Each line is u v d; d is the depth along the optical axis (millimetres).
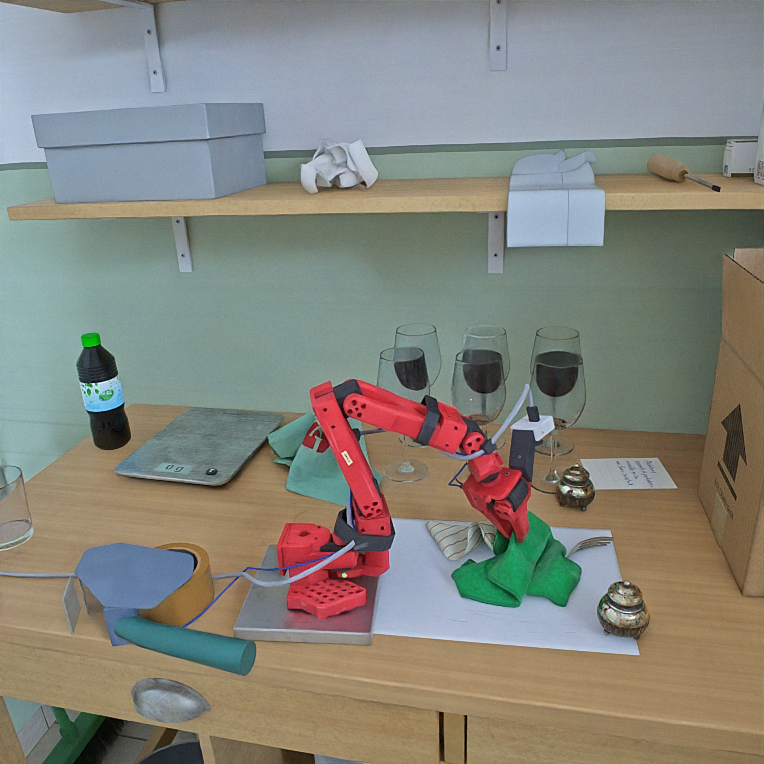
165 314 1247
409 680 655
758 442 704
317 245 1131
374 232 1101
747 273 715
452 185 935
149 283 1230
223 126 917
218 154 919
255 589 767
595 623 714
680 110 936
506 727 673
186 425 1182
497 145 1008
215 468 1032
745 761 624
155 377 1306
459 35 962
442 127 1016
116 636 709
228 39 1035
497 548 799
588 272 1049
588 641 691
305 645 705
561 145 988
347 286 1147
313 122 1055
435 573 805
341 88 1026
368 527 710
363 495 689
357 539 706
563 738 662
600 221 784
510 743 680
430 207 836
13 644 801
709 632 693
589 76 945
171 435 1147
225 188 944
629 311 1058
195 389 1296
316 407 651
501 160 1015
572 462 1037
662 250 1012
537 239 803
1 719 932
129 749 1595
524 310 1095
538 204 794
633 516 895
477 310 1112
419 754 716
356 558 741
